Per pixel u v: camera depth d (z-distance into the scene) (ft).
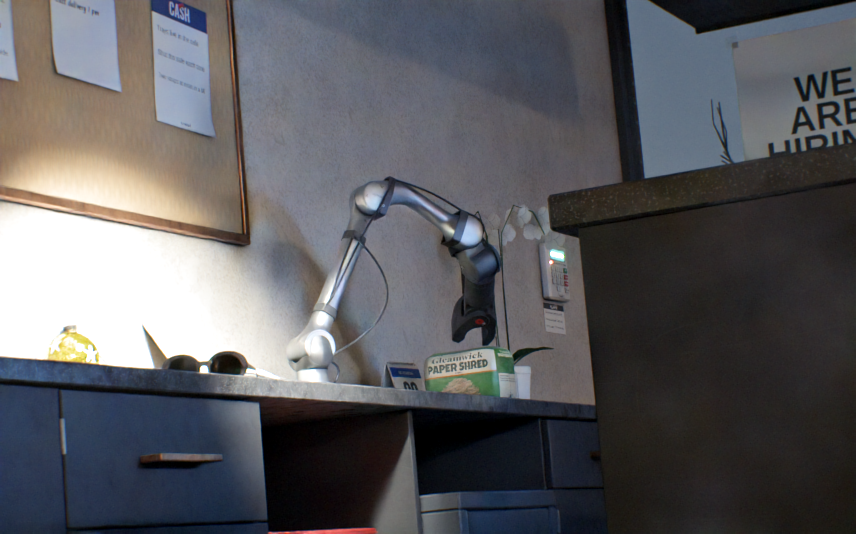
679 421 5.898
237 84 14.308
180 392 10.265
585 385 19.602
